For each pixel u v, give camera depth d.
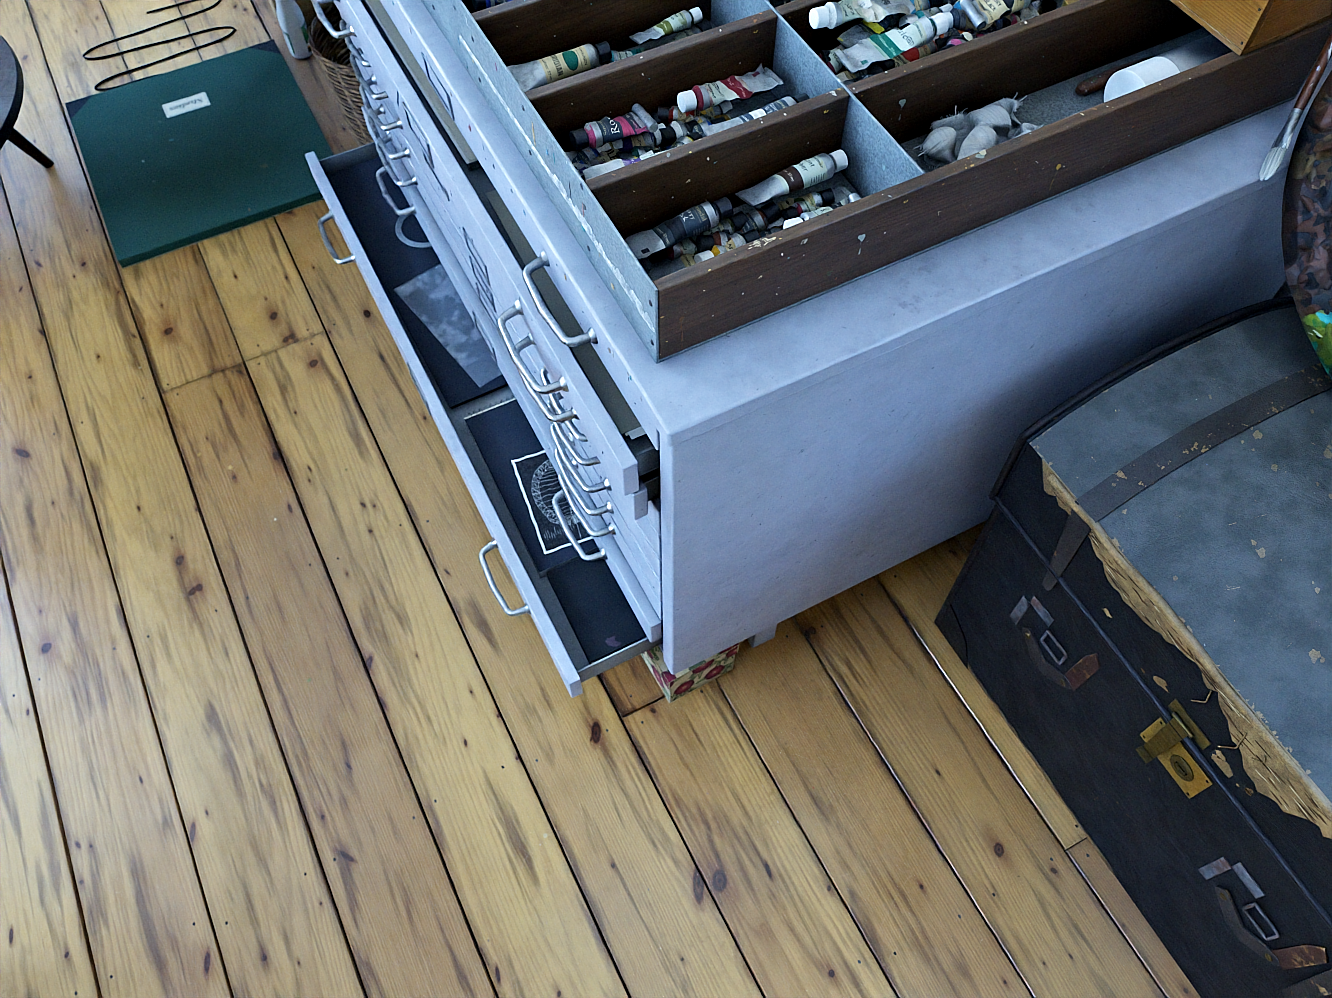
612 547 1.418
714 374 0.966
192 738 1.539
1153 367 1.166
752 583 1.322
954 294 1.014
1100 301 1.155
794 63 1.087
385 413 1.830
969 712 1.562
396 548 1.696
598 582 1.484
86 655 1.605
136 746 1.533
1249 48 1.039
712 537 1.157
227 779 1.508
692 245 1.016
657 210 1.015
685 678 1.501
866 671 1.587
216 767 1.517
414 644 1.612
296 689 1.577
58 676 1.588
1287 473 1.093
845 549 1.385
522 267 1.205
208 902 1.424
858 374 1.021
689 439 0.965
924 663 1.594
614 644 1.437
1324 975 1.084
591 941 1.398
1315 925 1.082
